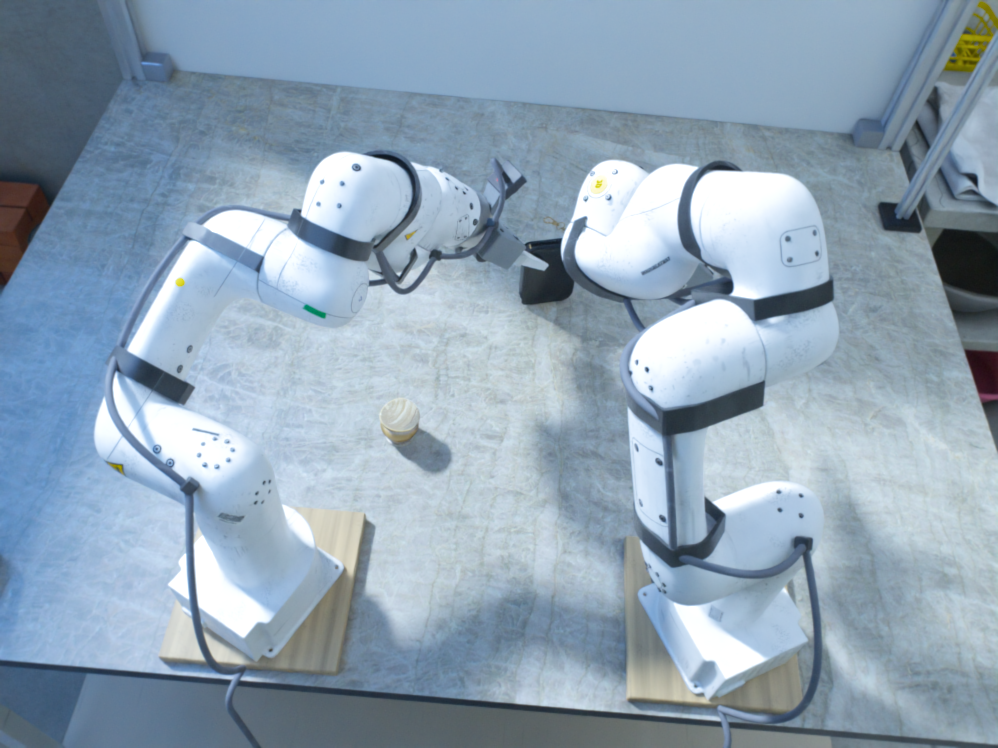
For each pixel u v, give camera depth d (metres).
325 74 1.543
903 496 1.115
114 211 1.333
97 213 1.328
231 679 0.925
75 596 0.966
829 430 1.171
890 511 1.101
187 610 0.922
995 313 1.988
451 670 0.944
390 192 0.797
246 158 1.426
